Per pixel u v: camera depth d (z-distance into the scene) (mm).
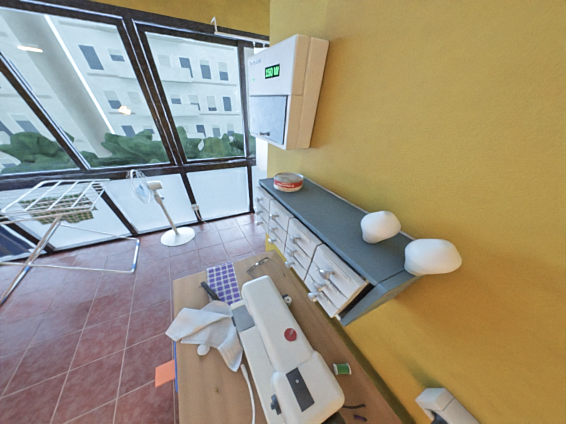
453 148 267
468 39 225
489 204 251
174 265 1674
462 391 363
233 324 626
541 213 215
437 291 348
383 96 331
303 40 370
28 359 1047
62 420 857
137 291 1438
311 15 416
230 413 488
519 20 191
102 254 1757
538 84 192
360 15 325
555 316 228
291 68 402
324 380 377
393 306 455
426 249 242
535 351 254
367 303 296
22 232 1522
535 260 229
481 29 214
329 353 614
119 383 975
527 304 247
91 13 981
